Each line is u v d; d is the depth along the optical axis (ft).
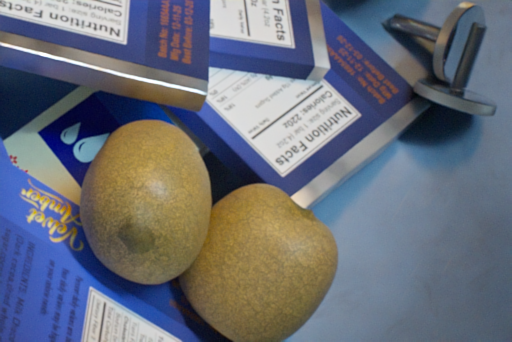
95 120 1.630
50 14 1.546
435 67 1.740
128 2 1.590
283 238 1.514
